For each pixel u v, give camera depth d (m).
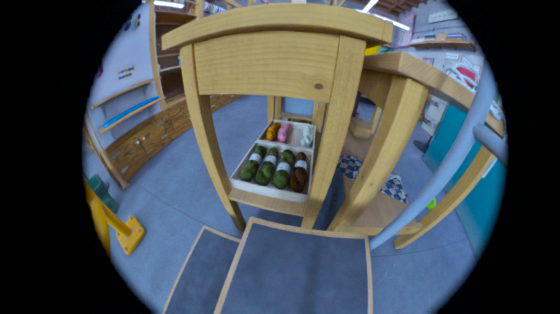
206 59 0.221
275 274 0.201
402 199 0.599
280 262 0.222
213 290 0.278
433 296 0.286
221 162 0.428
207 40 0.196
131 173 0.806
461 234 0.551
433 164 1.247
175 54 1.291
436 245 0.560
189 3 3.421
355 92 0.217
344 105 0.235
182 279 0.270
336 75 0.207
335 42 0.181
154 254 0.429
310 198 0.398
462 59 0.724
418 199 0.156
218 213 0.770
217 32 0.162
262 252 0.235
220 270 0.343
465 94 0.128
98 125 0.406
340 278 0.196
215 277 0.317
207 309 0.217
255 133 1.616
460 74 0.196
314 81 0.227
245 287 0.172
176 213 0.692
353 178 0.720
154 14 0.524
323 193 0.377
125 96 0.630
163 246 0.492
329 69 0.210
